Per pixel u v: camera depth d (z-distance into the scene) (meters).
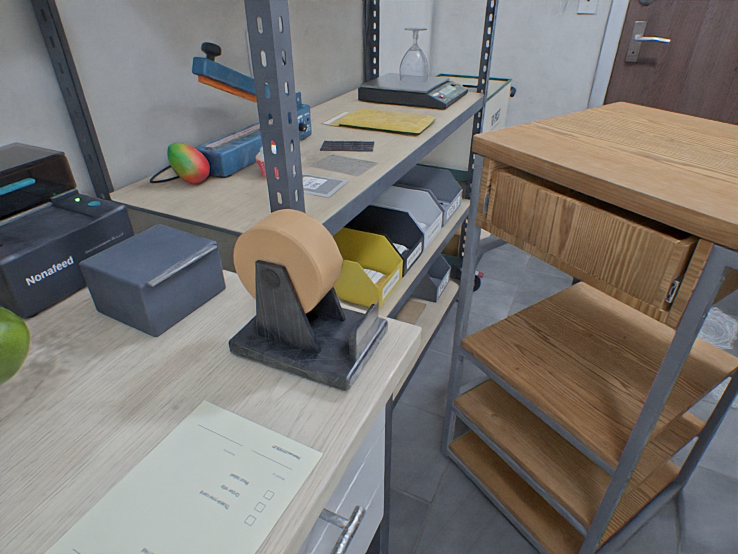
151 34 0.948
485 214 1.006
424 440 1.518
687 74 1.953
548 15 2.059
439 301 1.946
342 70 1.636
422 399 1.663
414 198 1.640
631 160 0.825
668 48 1.939
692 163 0.811
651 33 1.939
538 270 2.369
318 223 0.486
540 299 2.162
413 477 1.407
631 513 1.244
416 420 1.586
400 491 1.371
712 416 1.216
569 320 1.268
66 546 0.359
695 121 1.031
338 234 1.411
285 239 0.455
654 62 1.981
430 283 1.902
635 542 1.246
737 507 1.327
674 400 1.032
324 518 0.463
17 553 0.355
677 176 0.761
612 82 2.080
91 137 0.836
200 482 0.403
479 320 2.036
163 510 0.382
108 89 0.893
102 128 0.901
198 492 0.396
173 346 0.550
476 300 2.156
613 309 1.308
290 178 0.693
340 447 0.433
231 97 1.188
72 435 0.445
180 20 1.001
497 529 1.276
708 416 1.595
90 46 0.845
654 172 0.777
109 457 0.425
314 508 0.394
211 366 0.522
